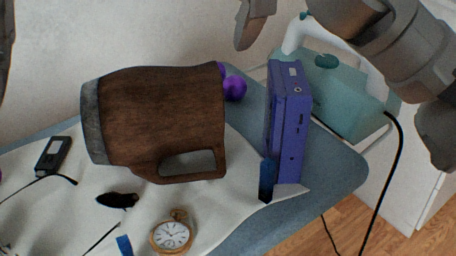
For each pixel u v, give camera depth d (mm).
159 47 829
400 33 238
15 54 640
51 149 538
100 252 421
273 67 465
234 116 615
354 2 232
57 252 418
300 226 468
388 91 554
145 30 786
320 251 1419
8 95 669
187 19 835
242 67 1014
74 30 690
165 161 537
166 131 461
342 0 236
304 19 619
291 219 460
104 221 455
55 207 469
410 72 253
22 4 603
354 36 265
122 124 441
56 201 477
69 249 422
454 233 1443
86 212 465
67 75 728
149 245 430
